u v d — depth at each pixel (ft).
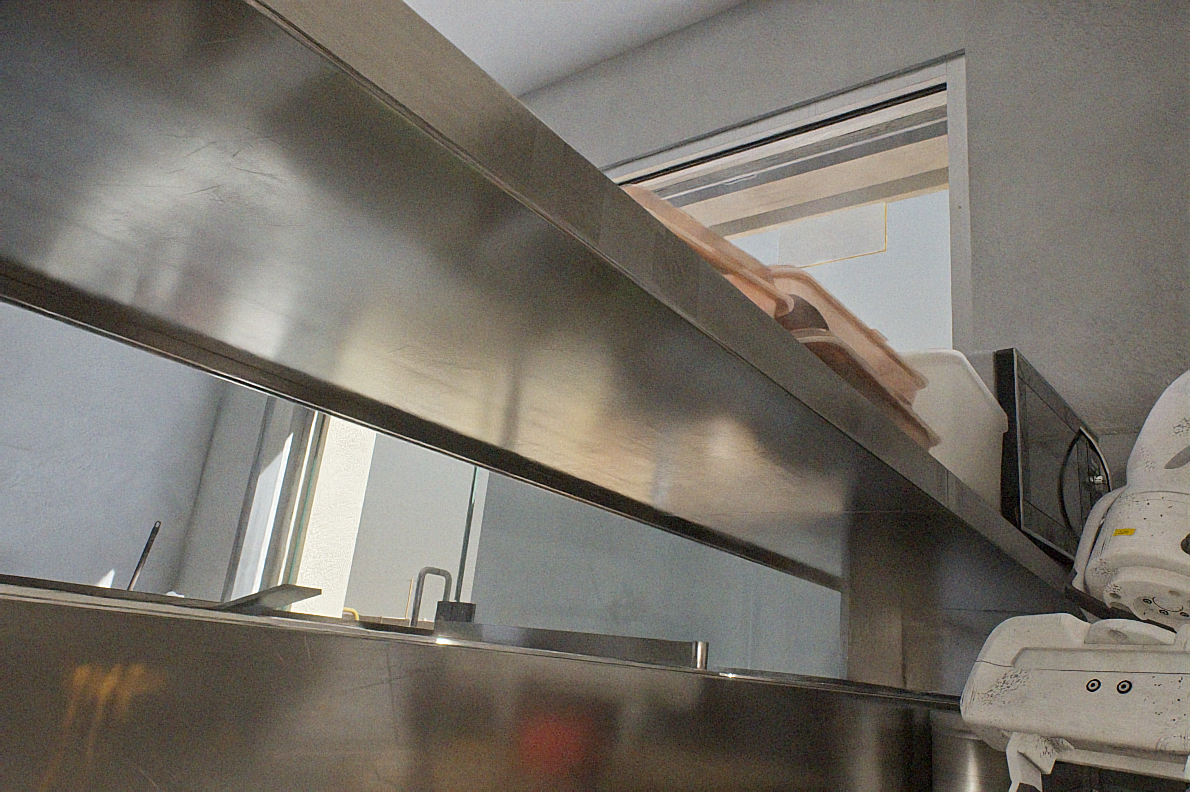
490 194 1.181
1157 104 6.010
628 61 9.605
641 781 1.360
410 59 1.037
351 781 0.928
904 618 5.873
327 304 1.641
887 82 7.488
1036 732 1.565
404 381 2.071
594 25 9.325
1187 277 5.567
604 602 8.862
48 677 0.704
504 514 10.121
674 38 9.259
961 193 6.751
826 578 4.863
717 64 8.745
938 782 2.377
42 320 11.071
